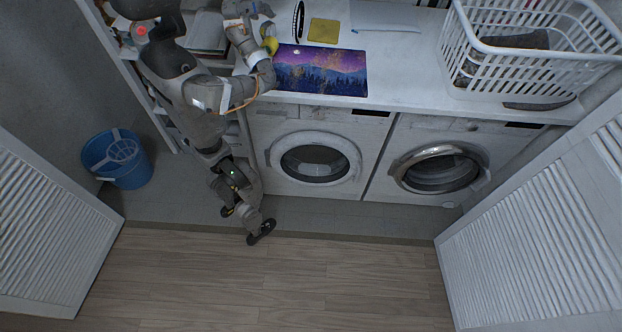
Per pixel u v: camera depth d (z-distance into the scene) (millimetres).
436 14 1319
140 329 1392
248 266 1575
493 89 1061
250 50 805
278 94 994
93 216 1420
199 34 1285
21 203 1062
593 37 996
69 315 1351
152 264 1548
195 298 1477
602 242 763
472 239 1329
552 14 1076
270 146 1362
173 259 1568
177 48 705
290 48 1119
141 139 1954
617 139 725
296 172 1533
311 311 1482
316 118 1143
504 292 1134
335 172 1549
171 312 1438
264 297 1501
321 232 1701
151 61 698
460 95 1014
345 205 1802
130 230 1634
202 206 1736
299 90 1005
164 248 1595
